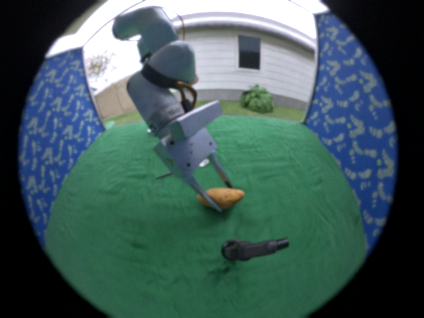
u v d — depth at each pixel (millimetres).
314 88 403
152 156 423
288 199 254
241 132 517
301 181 289
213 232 218
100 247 136
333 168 296
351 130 197
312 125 515
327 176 276
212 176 340
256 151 413
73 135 389
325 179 270
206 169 362
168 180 335
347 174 230
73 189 266
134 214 244
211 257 172
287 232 186
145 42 137
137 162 401
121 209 250
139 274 118
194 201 281
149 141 508
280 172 329
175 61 124
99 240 153
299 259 119
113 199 271
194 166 184
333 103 287
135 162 402
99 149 509
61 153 280
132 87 140
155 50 171
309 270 78
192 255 176
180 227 228
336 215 155
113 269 101
